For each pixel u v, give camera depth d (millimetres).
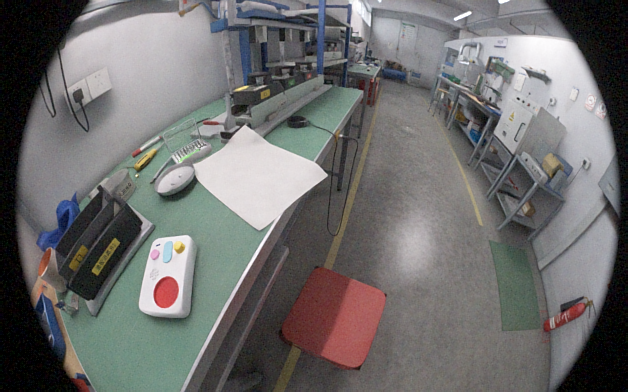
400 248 1176
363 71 1741
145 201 329
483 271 1006
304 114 648
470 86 2551
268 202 339
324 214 1365
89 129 291
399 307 903
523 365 429
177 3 352
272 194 354
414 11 3211
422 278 1019
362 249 1172
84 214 178
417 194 1552
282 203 338
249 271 251
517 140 1093
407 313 875
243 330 261
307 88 776
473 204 1493
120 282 194
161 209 316
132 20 237
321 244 1192
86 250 147
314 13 747
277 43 1145
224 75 844
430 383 573
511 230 1258
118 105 375
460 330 754
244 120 505
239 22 315
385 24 4806
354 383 629
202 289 220
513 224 1311
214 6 461
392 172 1756
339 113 668
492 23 1722
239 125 498
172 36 442
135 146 513
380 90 4406
